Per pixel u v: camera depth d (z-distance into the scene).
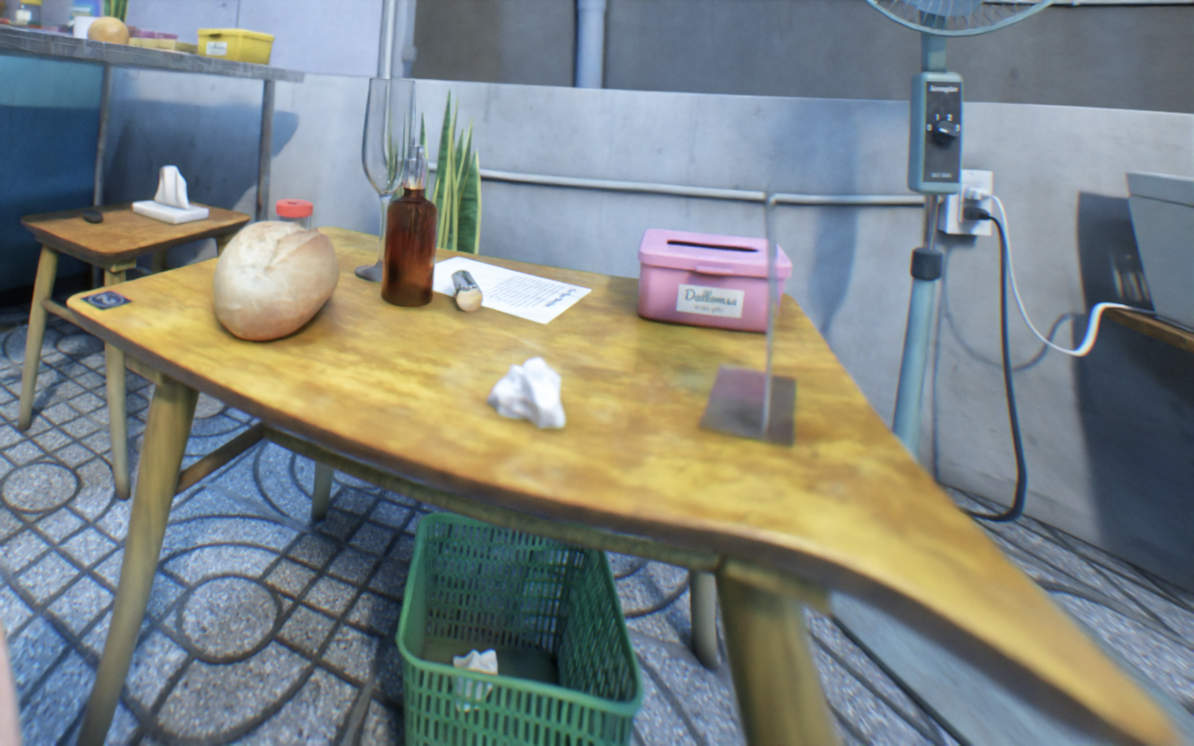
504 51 2.085
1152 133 0.677
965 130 0.784
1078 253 0.690
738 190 0.960
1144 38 1.219
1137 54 1.220
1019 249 0.719
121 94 1.634
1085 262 0.686
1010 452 0.693
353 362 0.373
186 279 0.506
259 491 0.780
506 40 2.087
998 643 0.151
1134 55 1.222
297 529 0.697
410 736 0.339
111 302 0.421
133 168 1.578
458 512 0.438
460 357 0.392
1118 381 0.663
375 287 0.541
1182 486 0.643
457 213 1.039
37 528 0.584
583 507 0.220
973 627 0.153
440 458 0.262
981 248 0.744
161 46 1.149
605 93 1.087
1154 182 0.620
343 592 0.572
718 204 0.972
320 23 1.374
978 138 0.771
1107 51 1.242
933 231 0.612
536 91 1.144
